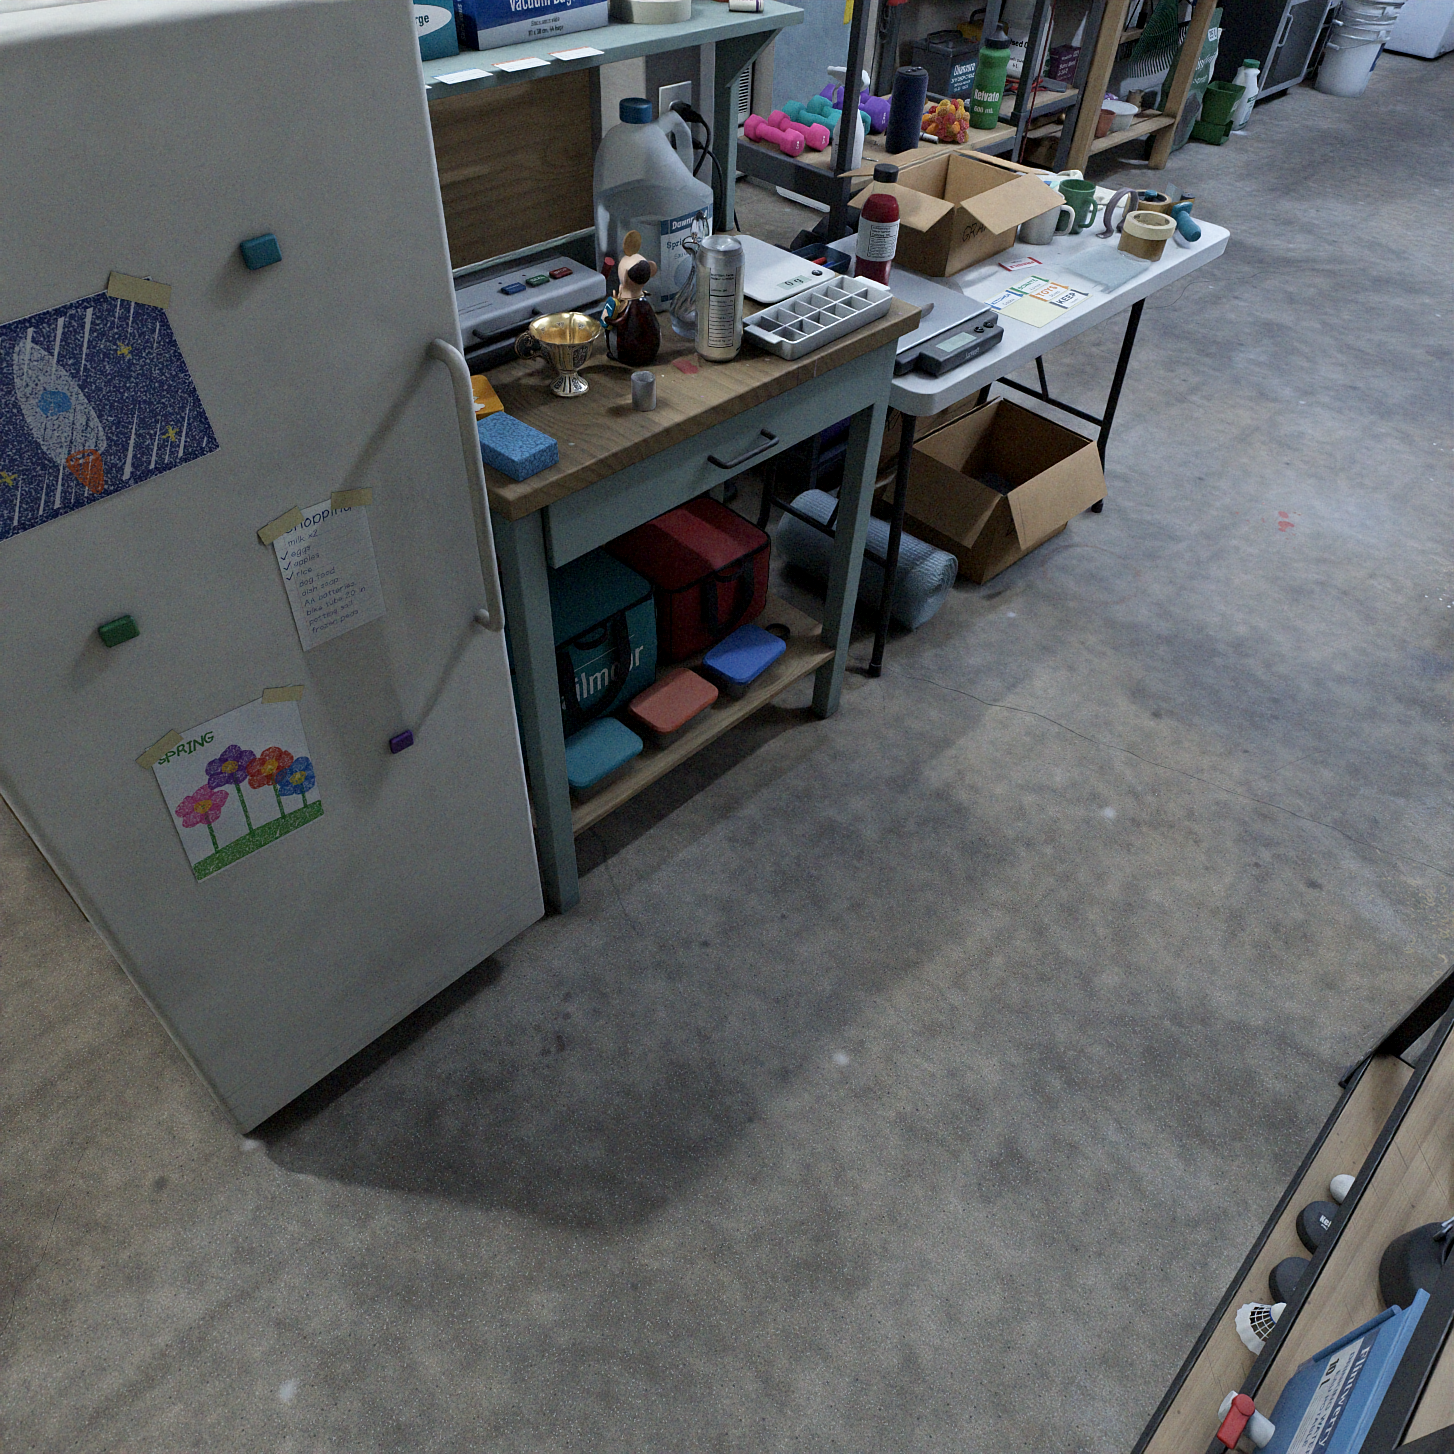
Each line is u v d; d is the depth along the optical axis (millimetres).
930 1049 1748
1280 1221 1479
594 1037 1737
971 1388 1406
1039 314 2039
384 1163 1578
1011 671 2421
